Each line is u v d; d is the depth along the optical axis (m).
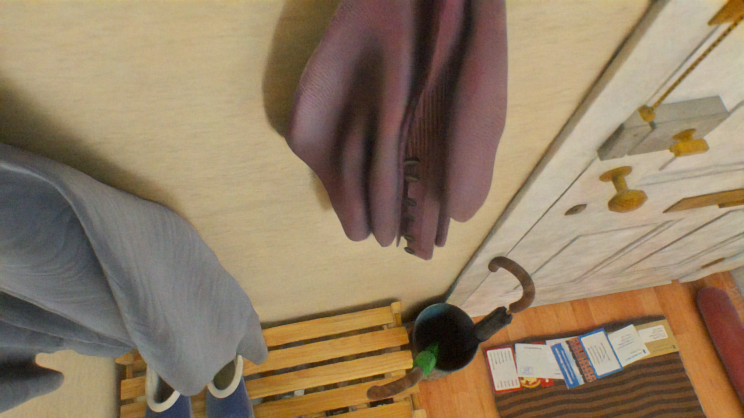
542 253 1.177
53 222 0.414
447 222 0.605
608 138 0.619
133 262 0.379
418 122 0.385
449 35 0.299
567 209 0.903
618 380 1.769
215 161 0.534
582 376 1.765
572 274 1.504
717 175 0.876
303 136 0.451
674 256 1.517
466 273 1.166
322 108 0.436
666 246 1.382
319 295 1.172
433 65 0.319
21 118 0.420
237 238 0.747
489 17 0.283
